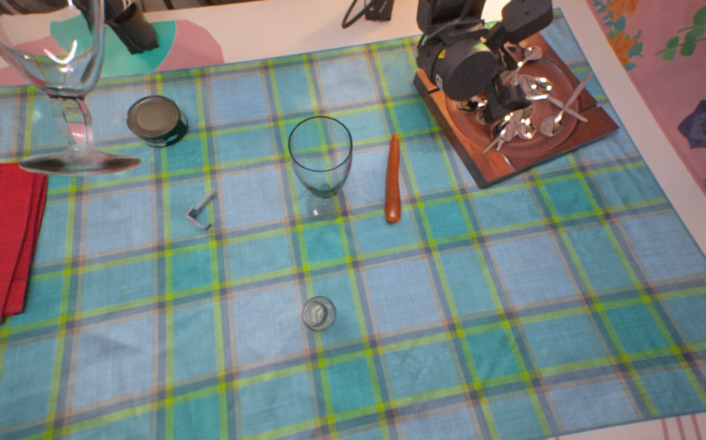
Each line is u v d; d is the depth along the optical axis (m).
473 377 0.429
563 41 0.611
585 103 0.536
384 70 0.590
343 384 0.424
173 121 0.514
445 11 0.365
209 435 0.406
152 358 0.433
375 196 0.510
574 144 0.512
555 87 0.556
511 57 0.501
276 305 0.455
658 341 0.449
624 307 0.461
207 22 0.620
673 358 0.443
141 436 0.406
